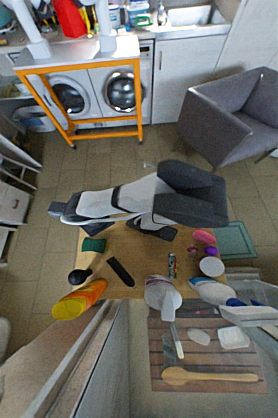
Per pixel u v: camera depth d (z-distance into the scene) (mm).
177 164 173
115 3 1107
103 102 1622
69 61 977
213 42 1146
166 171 171
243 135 885
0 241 1270
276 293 1094
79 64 993
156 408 857
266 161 1583
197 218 168
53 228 1426
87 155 1790
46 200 1563
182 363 615
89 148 1836
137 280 498
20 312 1153
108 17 878
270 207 1369
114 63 996
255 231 1289
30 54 1061
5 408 180
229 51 1204
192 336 628
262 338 949
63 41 1117
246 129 857
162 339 633
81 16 1061
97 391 375
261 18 1031
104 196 238
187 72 1340
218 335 626
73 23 1055
